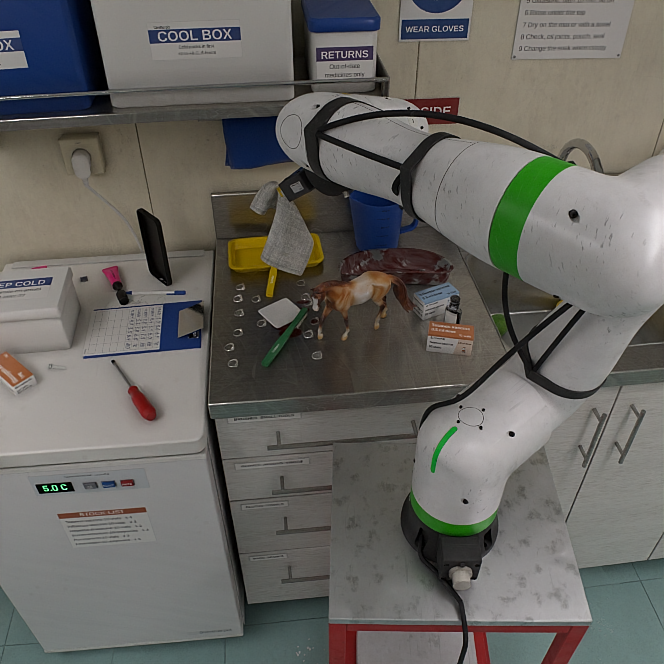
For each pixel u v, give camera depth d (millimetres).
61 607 1465
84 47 1101
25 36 1026
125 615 1516
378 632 1472
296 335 1301
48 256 1575
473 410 889
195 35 1054
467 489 877
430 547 982
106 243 1570
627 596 1791
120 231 1553
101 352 1304
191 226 1566
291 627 1734
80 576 1389
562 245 576
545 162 618
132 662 1659
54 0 998
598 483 1489
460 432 861
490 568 982
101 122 1110
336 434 1277
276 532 1407
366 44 1117
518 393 916
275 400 1169
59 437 1138
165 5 1021
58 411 1185
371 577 972
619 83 1443
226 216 1538
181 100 1122
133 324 1372
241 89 1119
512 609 932
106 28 1034
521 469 1125
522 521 1045
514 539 1020
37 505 1216
